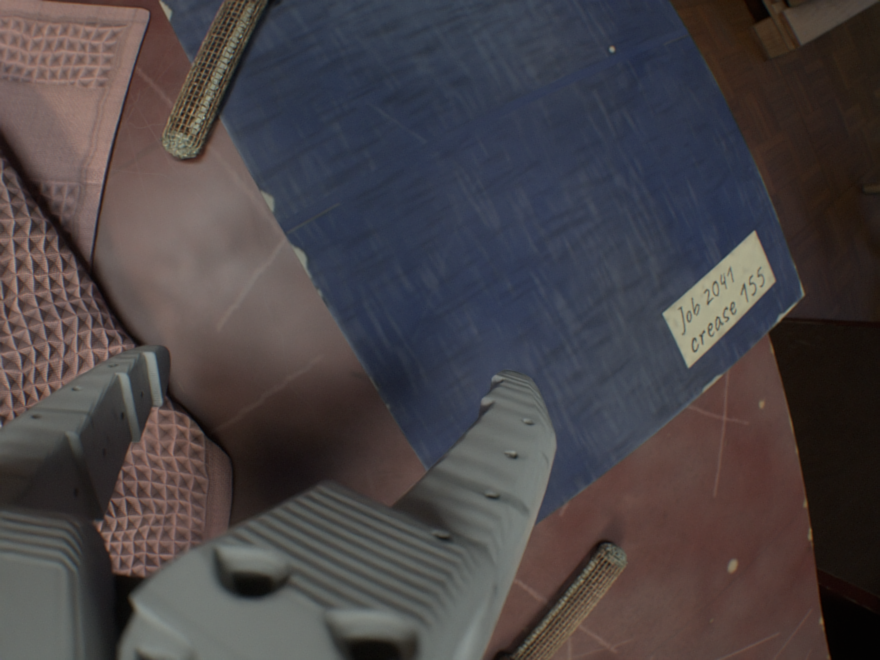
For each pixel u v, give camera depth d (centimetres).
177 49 18.9
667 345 24.2
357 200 20.7
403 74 20.9
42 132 17.4
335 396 20.9
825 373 78.7
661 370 24.2
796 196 122.9
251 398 20.2
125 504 17.5
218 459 19.4
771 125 120.3
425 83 21.2
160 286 19.2
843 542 47.3
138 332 19.1
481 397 22.1
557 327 22.8
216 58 17.7
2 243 13.9
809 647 29.5
